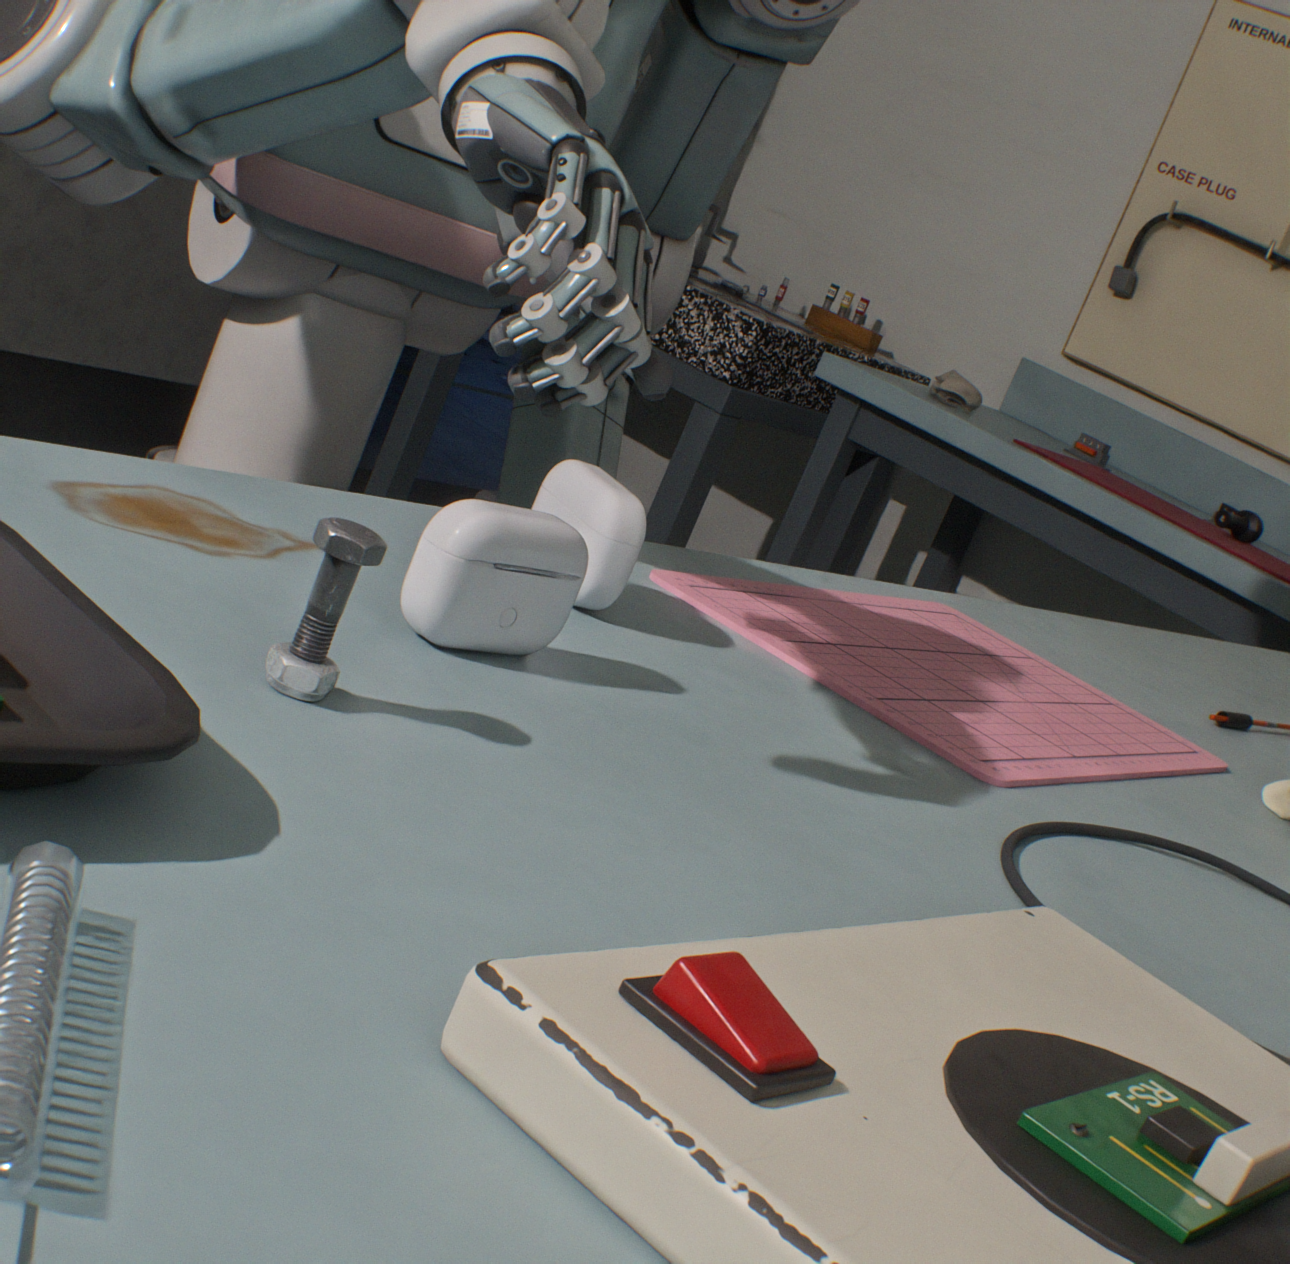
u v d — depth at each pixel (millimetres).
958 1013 399
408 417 3017
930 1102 350
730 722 627
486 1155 314
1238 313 2649
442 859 425
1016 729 780
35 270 3590
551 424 1053
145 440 3980
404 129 857
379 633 564
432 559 559
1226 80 2677
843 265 3123
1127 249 2768
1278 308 2609
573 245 539
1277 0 2653
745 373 2619
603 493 674
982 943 448
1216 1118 383
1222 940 617
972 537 2934
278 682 481
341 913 378
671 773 551
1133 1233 324
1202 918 633
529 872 438
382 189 869
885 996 392
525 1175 312
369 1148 301
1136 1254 317
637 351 514
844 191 3131
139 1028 306
